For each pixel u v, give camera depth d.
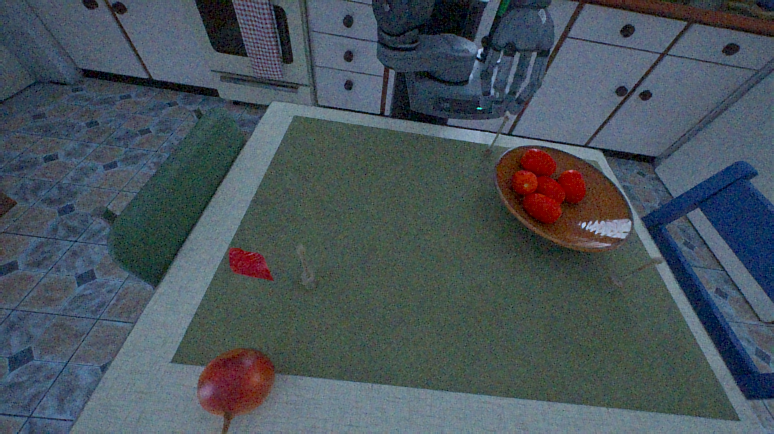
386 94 1.767
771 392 0.436
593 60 1.503
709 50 1.425
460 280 0.470
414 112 1.108
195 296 0.403
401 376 0.374
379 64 1.605
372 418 0.344
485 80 0.585
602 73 1.552
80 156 1.461
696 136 1.757
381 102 1.814
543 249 0.530
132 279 1.126
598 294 0.486
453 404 0.363
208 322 0.384
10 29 1.548
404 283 0.454
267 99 1.761
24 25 1.532
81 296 1.066
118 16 1.507
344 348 0.386
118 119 1.659
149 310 0.385
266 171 0.562
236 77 1.658
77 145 1.503
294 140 0.627
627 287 0.502
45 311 1.021
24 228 1.196
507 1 0.765
